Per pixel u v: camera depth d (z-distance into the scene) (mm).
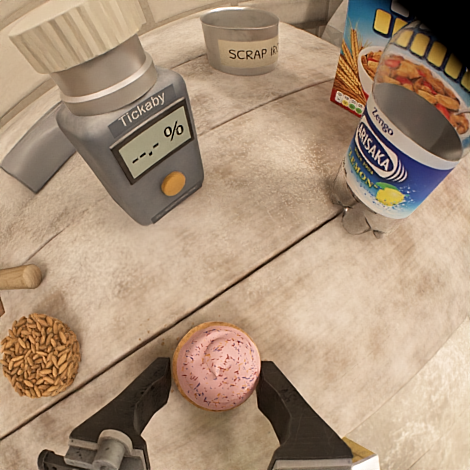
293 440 111
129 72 96
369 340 167
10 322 279
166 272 227
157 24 265
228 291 210
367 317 169
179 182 187
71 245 262
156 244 232
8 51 222
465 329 635
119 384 231
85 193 266
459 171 121
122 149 137
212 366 154
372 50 84
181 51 254
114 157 143
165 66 258
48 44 68
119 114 119
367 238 171
